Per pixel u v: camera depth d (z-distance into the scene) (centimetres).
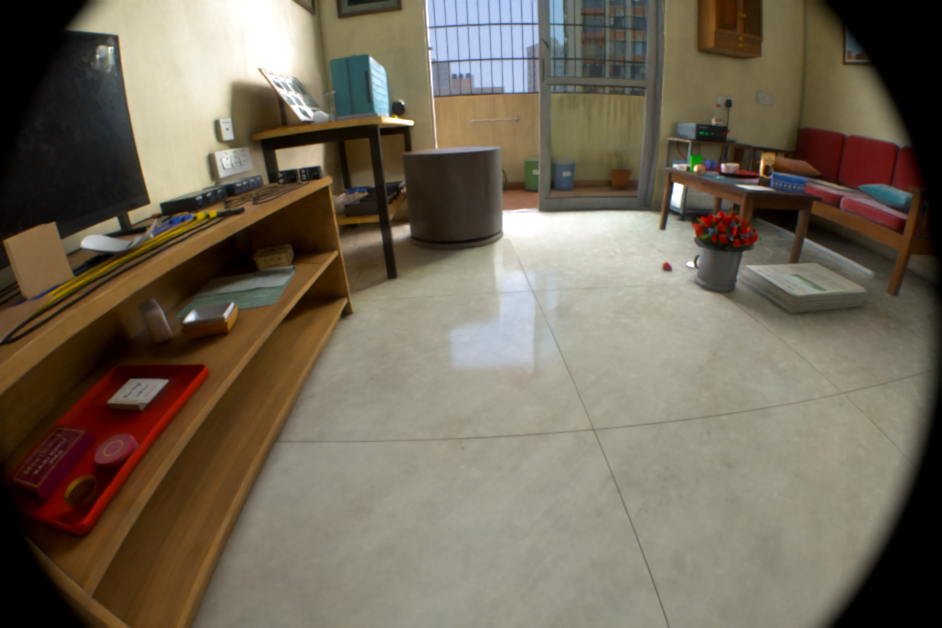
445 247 221.9
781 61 229.9
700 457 76.9
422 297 163.4
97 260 53.6
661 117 260.8
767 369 101.7
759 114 253.3
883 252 189.4
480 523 68.7
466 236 218.7
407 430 92.6
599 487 73.6
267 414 88.2
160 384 63.2
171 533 57.3
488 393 103.7
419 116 263.3
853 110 191.9
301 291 106.2
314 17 217.5
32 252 38.9
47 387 57.9
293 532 67.5
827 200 180.9
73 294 39.3
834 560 47.7
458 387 106.9
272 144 154.9
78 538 34.7
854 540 49.3
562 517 68.3
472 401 101.2
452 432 91.2
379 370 116.5
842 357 101.4
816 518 56.7
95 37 53.1
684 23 225.1
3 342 27.9
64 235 54.8
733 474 71.2
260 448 78.0
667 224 254.5
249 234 136.5
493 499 73.4
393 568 61.1
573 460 80.8
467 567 60.8
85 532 35.2
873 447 67.2
